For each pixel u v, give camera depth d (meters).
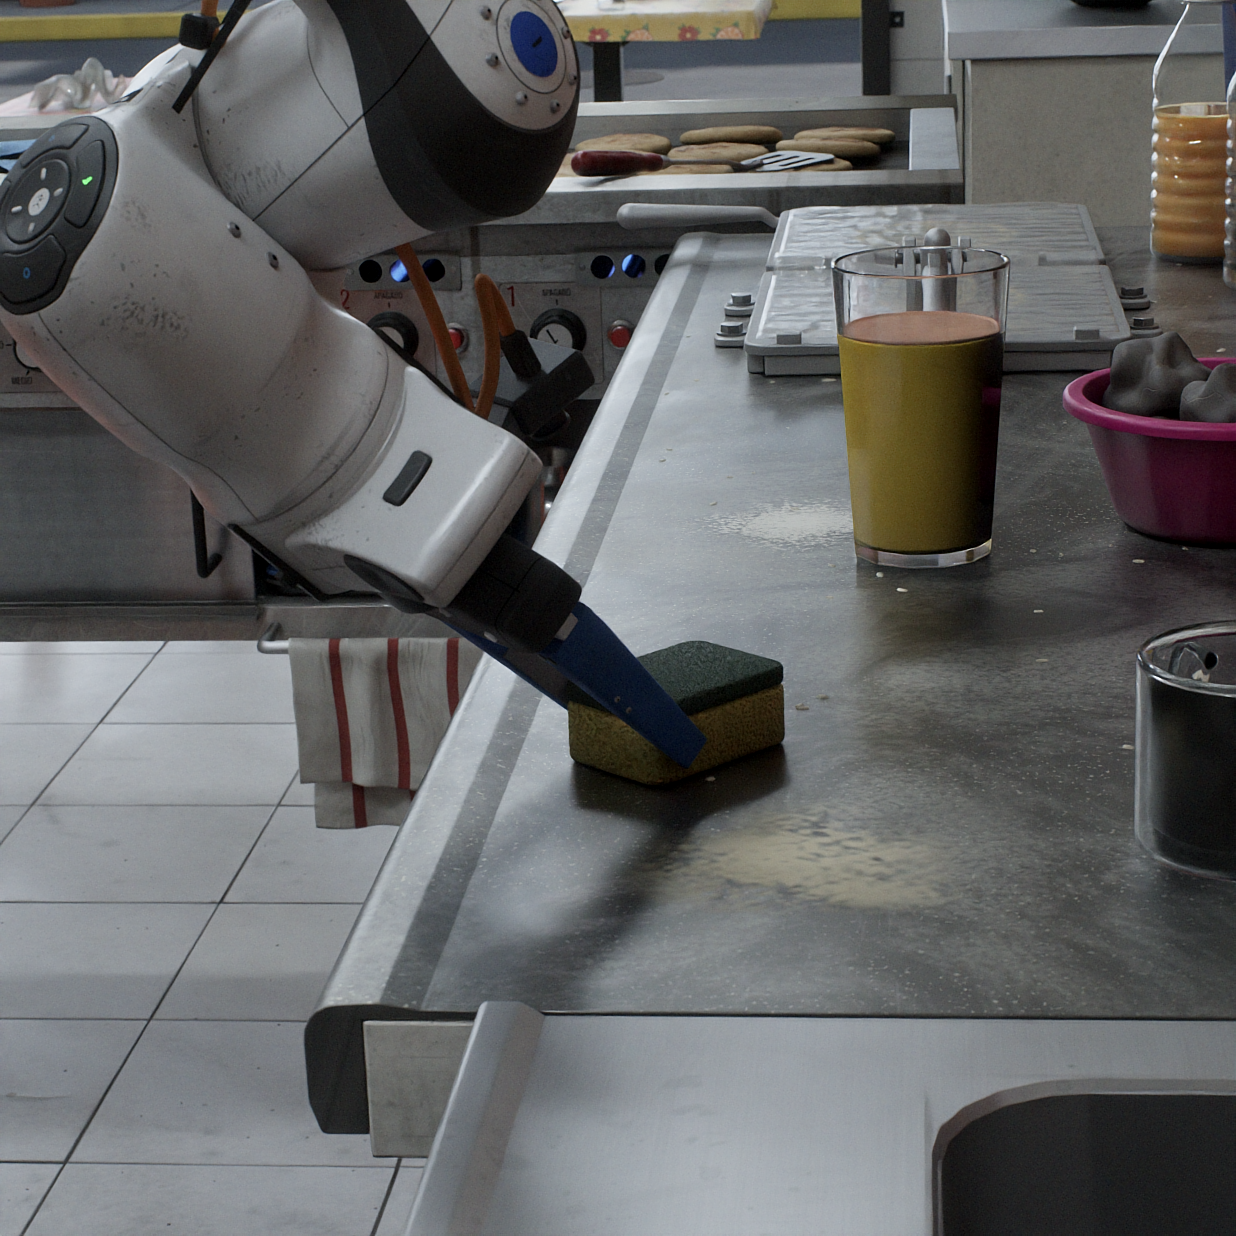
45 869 3.552
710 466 1.650
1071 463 1.626
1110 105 3.796
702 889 1.044
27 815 3.737
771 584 1.416
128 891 3.472
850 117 2.967
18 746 4.001
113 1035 3.082
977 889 1.034
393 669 2.649
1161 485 1.438
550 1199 0.826
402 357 1.045
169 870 3.533
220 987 3.192
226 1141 2.837
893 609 1.368
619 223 2.371
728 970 0.974
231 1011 3.130
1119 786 1.129
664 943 0.998
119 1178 2.770
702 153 2.813
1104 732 1.190
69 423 2.673
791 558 1.459
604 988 0.964
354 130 0.972
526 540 2.735
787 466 1.643
